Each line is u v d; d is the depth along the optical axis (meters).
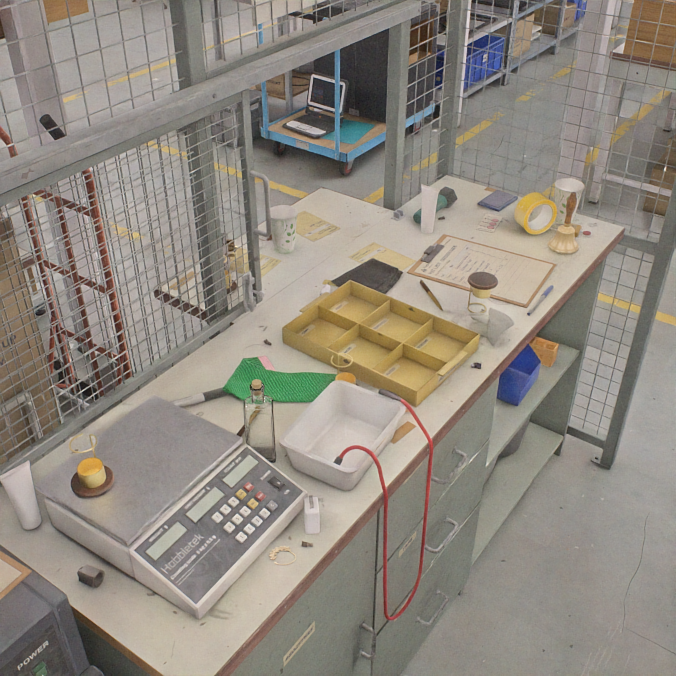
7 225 1.764
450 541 2.025
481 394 1.757
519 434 2.639
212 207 1.717
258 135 5.026
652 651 2.230
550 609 2.336
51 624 1.015
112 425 1.634
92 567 1.322
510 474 2.626
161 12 7.267
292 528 1.424
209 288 1.829
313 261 2.141
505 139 5.026
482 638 2.260
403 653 2.034
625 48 3.828
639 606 2.345
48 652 1.029
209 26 6.927
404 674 2.173
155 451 1.435
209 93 1.542
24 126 5.169
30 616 0.995
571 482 2.731
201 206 1.705
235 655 1.229
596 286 2.413
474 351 1.824
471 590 2.387
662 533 2.558
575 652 2.227
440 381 1.729
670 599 2.364
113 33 6.759
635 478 2.747
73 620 1.048
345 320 1.874
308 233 2.259
